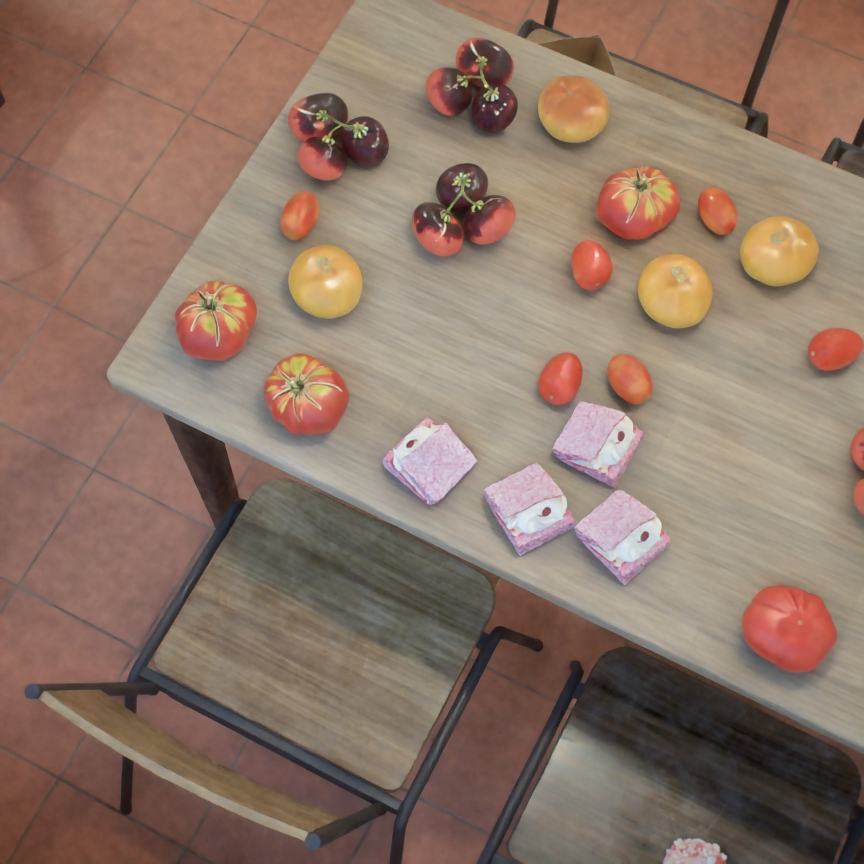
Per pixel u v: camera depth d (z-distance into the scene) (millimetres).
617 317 2017
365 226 2076
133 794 2510
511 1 3171
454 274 2045
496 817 2492
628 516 1853
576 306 2024
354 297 1984
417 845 2474
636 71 2534
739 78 3088
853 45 3120
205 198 2979
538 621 2627
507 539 1891
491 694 2575
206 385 1980
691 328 2010
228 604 2162
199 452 2212
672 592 1862
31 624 2629
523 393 1972
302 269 1981
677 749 2074
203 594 2168
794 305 2023
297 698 2106
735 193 2094
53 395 2807
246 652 2133
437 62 2187
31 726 2557
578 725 2089
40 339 2854
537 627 2622
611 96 2161
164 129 3045
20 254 2930
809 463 1930
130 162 3014
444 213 2019
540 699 2571
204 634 2144
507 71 2132
